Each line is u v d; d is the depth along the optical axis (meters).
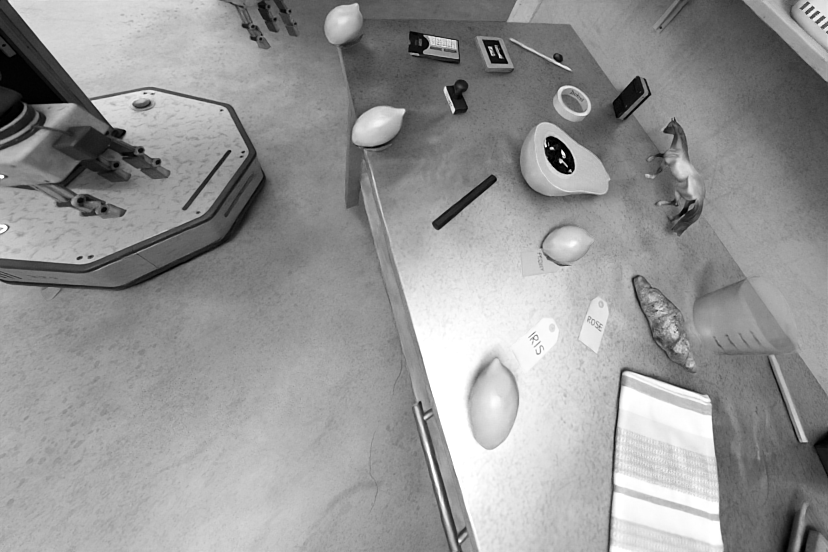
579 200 0.630
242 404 0.776
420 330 0.385
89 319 0.740
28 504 0.574
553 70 0.857
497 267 0.477
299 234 1.052
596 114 0.827
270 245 0.997
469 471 0.328
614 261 0.580
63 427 0.640
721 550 0.365
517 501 0.330
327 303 0.979
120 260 0.685
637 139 0.844
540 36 0.929
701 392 0.501
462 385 0.371
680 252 0.669
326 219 1.117
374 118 0.466
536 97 0.758
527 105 0.727
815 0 0.453
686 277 0.635
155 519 0.627
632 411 0.425
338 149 1.285
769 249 0.685
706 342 0.550
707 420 0.458
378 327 1.003
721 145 0.743
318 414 0.828
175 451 0.688
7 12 0.519
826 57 0.409
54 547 0.562
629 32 0.904
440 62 0.681
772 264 0.683
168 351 0.770
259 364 0.832
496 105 0.682
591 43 1.017
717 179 0.759
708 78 0.750
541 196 0.594
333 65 1.508
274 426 0.779
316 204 1.130
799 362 0.633
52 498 0.589
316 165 1.209
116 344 0.738
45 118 0.363
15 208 0.640
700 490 0.399
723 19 0.709
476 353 0.398
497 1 2.552
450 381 0.368
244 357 0.827
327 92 1.411
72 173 0.709
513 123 0.674
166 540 0.619
